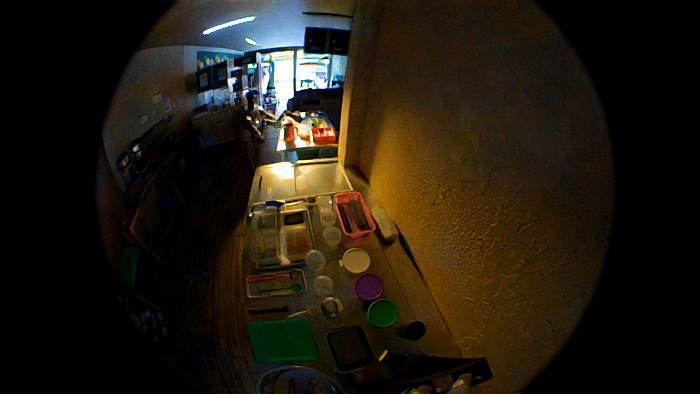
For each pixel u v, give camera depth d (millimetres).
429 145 645
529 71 162
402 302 665
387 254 875
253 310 501
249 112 1302
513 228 319
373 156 1185
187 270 1008
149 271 435
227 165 2520
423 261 765
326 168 1417
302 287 671
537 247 229
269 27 2119
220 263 1252
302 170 1356
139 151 611
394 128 873
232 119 2828
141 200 638
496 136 347
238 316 916
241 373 453
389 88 831
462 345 415
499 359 185
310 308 597
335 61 6022
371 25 695
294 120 1614
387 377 357
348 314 603
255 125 1441
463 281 504
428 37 447
